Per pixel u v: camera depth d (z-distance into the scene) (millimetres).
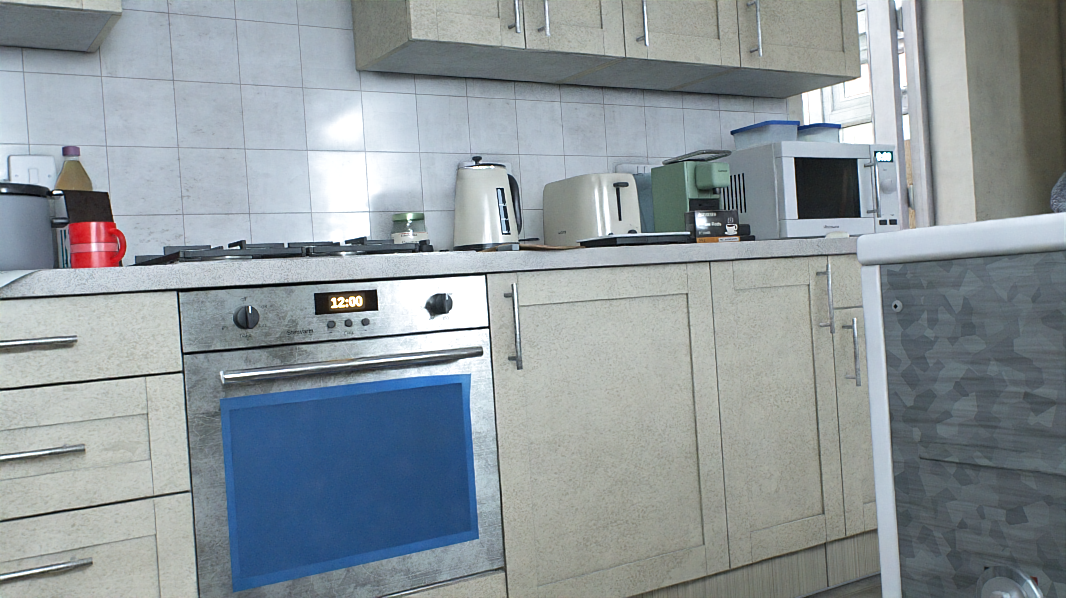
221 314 1731
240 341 1747
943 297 640
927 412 654
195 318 1707
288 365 1734
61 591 1591
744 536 2370
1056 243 573
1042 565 594
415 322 1928
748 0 2789
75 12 1879
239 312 1725
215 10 2311
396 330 1906
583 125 2861
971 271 622
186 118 2269
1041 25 4123
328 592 1819
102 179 2170
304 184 2413
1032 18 4090
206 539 1706
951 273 634
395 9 2286
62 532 1588
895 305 668
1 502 1544
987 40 3922
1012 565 610
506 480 2026
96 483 1616
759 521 2408
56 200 2051
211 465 1714
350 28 2488
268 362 1772
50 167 2085
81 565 1564
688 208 2599
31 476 1568
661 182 2669
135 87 2212
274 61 2382
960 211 3900
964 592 639
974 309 622
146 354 1663
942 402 644
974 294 621
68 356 1600
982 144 3885
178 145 2258
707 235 2377
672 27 2647
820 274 2517
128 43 2207
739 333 2391
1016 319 599
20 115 2089
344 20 2480
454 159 2634
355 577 1847
